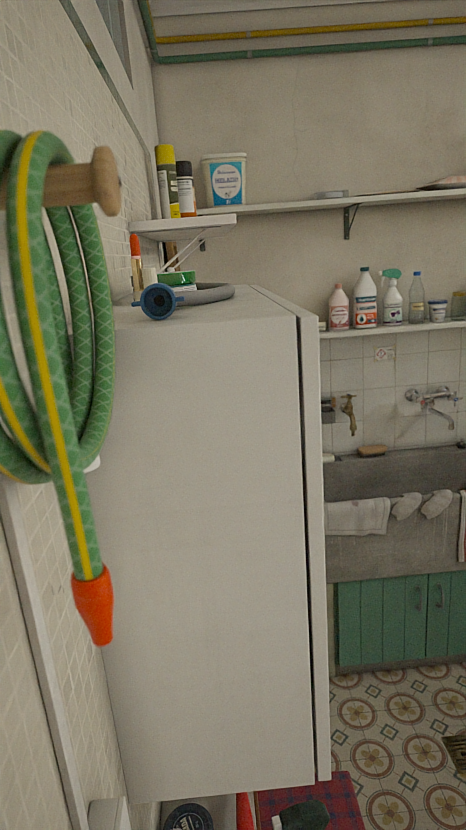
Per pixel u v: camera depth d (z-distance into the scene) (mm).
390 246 2231
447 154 2138
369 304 2176
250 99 2043
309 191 2151
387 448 2501
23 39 452
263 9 1953
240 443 472
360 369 2381
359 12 1978
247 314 474
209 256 2205
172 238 1465
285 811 826
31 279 231
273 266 2230
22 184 237
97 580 285
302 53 1980
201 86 2022
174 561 503
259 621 528
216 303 610
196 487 482
